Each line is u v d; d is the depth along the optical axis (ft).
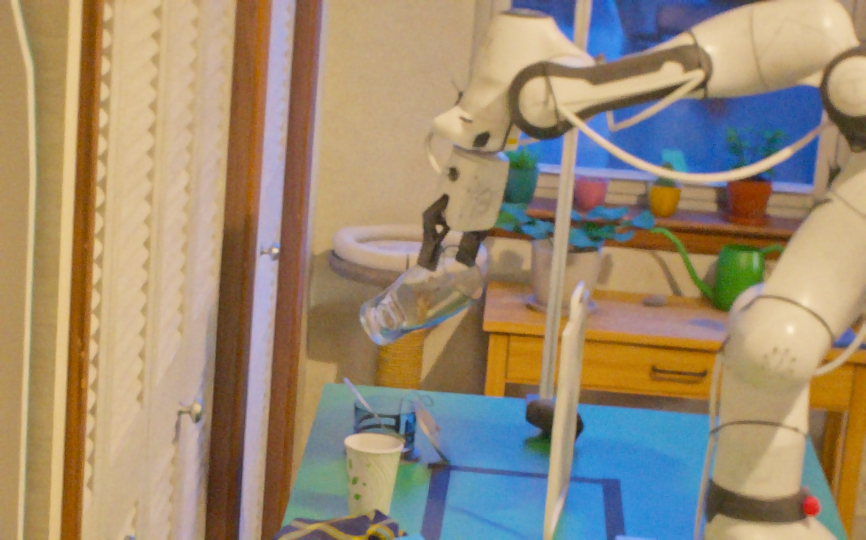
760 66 10.141
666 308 16.512
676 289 16.991
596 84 10.217
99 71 7.134
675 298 16.812
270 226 14.726
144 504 10.170
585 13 12.684
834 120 9.914
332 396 13.263
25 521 7.316
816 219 10.108
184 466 11.434
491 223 11.015
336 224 17.112
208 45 10.919
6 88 6.826
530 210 16.799
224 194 12.088
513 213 16.205
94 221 7.285
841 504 16.035
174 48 9.968
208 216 11.652
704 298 16.866
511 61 10.575
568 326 10.955
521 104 10.310
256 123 12.058
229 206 12.131
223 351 12.336
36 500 7.295
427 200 17.000
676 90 10.161
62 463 7.437
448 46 16.699
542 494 11.843
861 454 15.931
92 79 7.117
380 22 16.702
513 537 11.205
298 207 15.417
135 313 9.468
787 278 10.088
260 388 15.127
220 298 12.263
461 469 12.143
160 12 9.417
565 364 10.857
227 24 11.659
